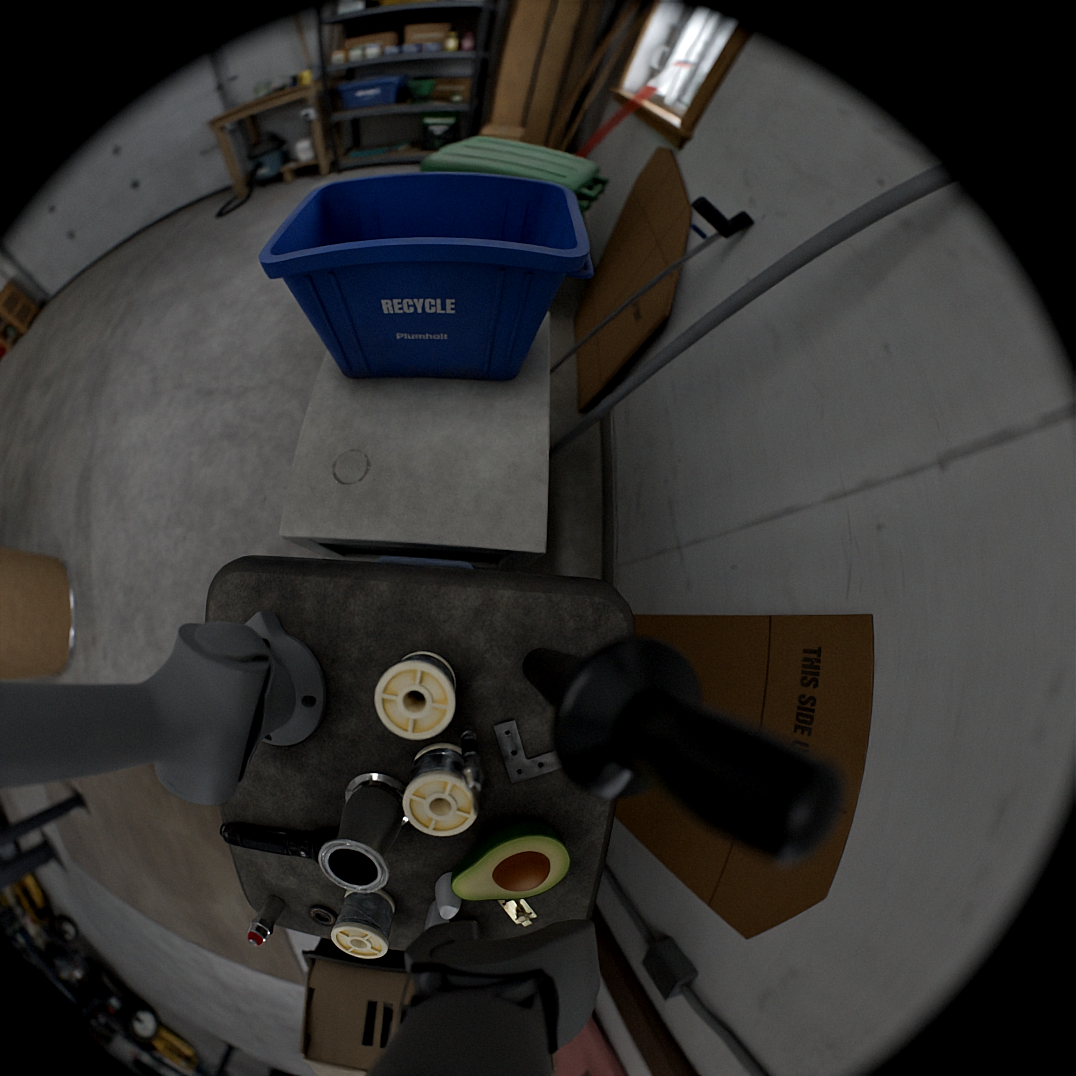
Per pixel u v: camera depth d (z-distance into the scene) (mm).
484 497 514
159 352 863
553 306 1096
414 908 263
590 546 1025
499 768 289
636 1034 275
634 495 850
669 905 450
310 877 252
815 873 203
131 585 808
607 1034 383
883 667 213
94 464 788
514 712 295
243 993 618
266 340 941
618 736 111
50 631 584
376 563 319
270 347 942
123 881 597
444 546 510
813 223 166
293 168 973
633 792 125
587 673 127
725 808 57
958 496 121
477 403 526
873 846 152
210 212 925
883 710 202
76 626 734
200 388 893
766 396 383
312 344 964
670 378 650
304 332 963
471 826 281
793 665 331
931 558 161
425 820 218
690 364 568
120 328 813
